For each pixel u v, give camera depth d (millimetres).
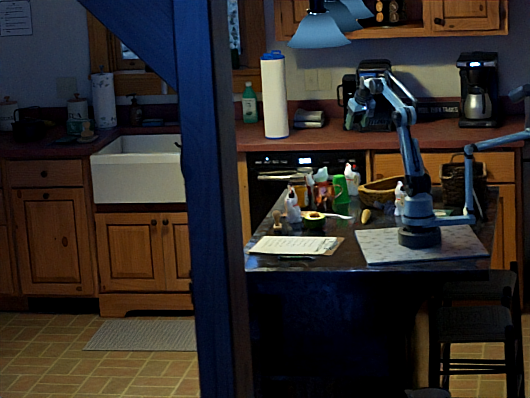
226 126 3261
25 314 7758
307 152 7181
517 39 7463
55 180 7488
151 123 7824
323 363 5259
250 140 7302
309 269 5027
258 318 5121
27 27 7969
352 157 7141
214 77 3162
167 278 7496
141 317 7595
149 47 3176
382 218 5624
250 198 7299
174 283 7495
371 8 7568
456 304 7324
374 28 7327
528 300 7446
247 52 7763
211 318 3294
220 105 3204
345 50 7657
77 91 8005
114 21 3177
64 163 7455
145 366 6873
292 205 5601
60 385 6688
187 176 3223
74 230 7541
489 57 7226
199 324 3303
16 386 6705
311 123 7498
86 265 7568
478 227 5408
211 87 3164
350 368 5191
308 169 6051
